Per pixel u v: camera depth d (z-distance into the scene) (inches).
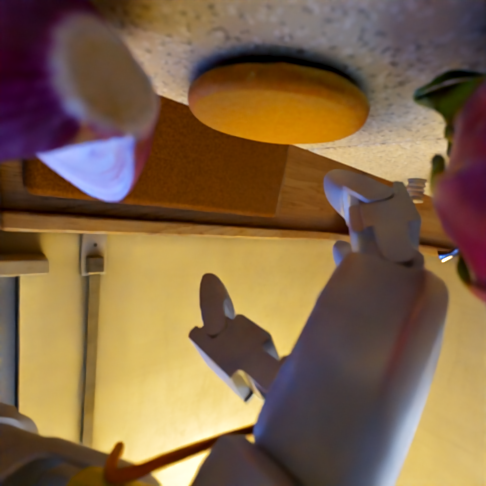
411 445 44.90
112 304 27.21
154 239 28.71
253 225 33.40
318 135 6.15
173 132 23.60
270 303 42.53
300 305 47.71
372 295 3.64
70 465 3.77
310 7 3.09
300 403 3.33
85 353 26.46
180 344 33.33
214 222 29.71
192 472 38.79
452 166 2.88
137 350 29.87
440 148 7.69
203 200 27.31
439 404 42.00
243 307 38.96
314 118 5.11
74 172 4.04
